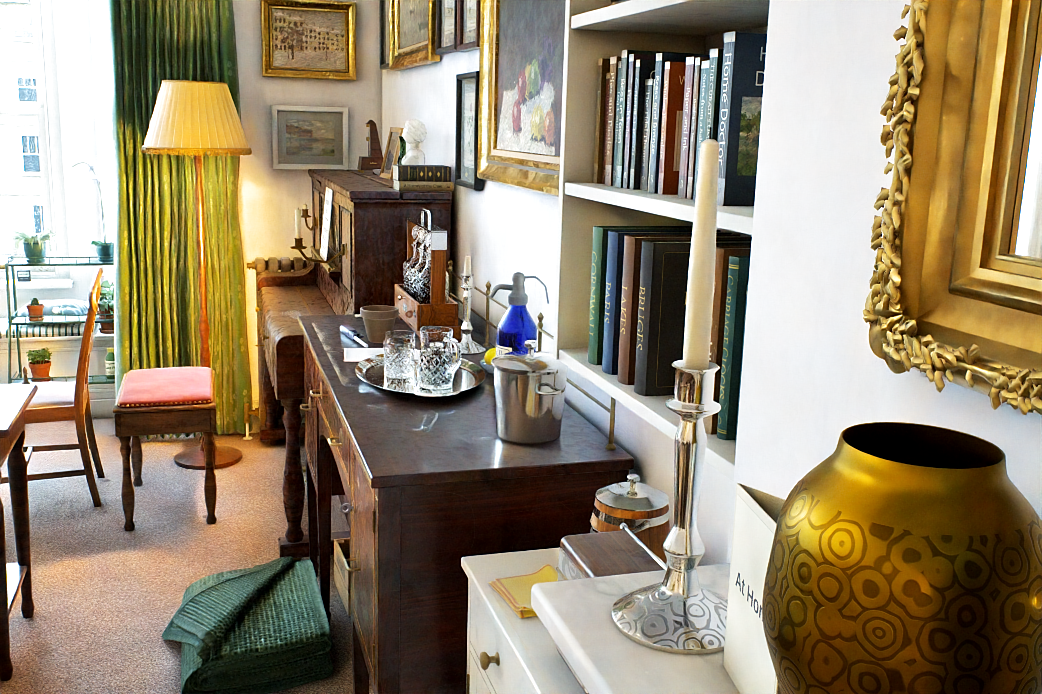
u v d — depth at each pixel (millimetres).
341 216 3757
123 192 4667
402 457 1993
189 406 3851
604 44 1700
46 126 5481
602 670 774
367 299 3500
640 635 815
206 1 4613
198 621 2923
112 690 2821
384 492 1907
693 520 829
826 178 820
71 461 4652
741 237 1556
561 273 1762
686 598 832
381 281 3501
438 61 3719
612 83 1638
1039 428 616
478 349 2913
